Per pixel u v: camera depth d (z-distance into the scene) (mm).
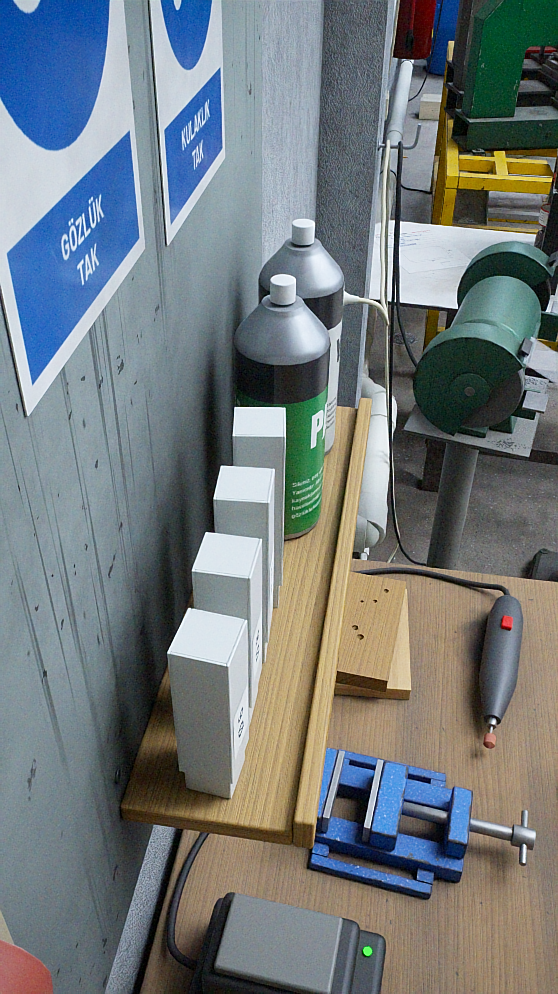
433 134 5609
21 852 345
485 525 2559
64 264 320
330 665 554
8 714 317
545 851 830
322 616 604
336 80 1396
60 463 342
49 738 363
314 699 533
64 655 371
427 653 1022
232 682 429
